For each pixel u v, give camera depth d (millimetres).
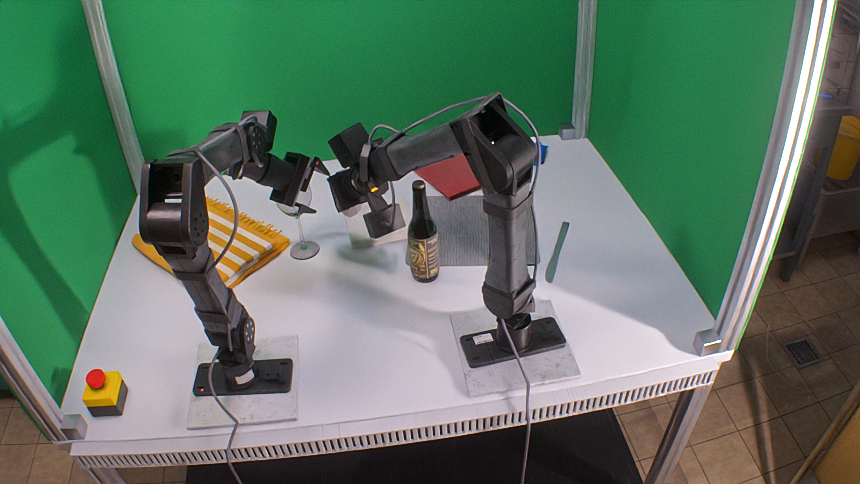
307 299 1254
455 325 1165
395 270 1317
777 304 2388
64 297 1117
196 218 811
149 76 1466
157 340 1168
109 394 984
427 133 953
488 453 1677
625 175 1516
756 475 1755
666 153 1273
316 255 1370
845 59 2466
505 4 1512
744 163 976
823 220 2337
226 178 1667
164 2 1358
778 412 1948
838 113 1931
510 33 1564
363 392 1055
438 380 1071
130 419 1005
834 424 1324
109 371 1099
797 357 2142
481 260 1324
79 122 1264
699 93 1091
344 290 1272
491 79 1637
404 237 1396
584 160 1650
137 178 1599
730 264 1066
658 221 1360
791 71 751
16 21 959
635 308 1186
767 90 871
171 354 1137
